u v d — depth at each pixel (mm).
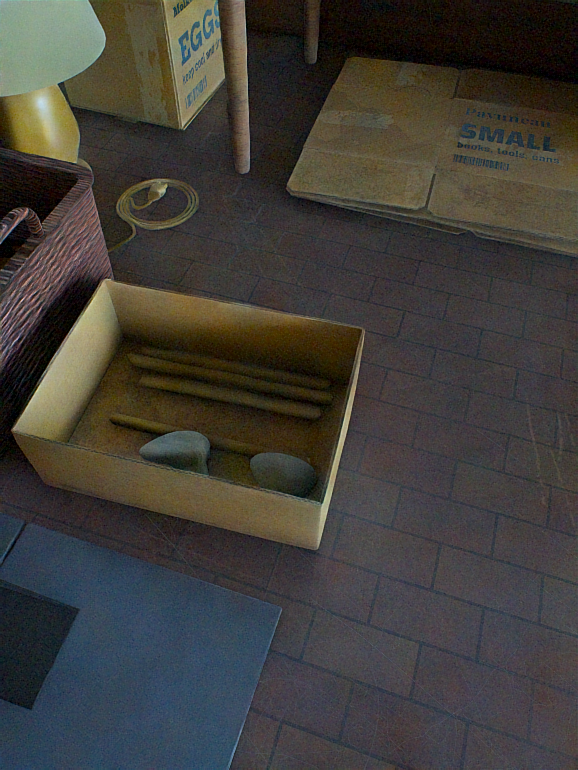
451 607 661
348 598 666
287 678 619
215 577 679
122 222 1033
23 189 837
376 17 1332
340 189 1044
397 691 612
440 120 1160
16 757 573
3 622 641
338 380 826
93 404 810
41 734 584
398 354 866
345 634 644
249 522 677
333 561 690
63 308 799
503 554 695
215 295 933
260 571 683
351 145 1119
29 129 955
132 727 588
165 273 961
